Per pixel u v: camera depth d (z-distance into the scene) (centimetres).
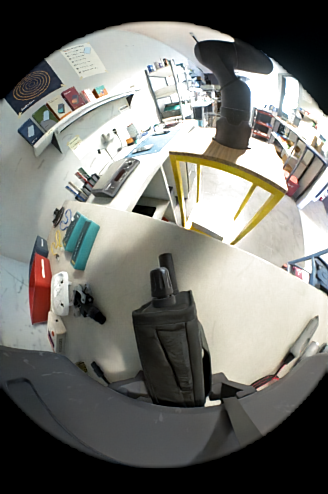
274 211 74.2
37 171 23.1
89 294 14.3
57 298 14.2
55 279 15.5
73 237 20.1
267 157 16.4
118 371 9.0
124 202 34.7
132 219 16.9
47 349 10.7
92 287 15.4
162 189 65.0
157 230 14.6
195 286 10.7
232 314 8.2
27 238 28.7
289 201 64.4
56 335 11.5
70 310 15.9
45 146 19.1
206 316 9.2
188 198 120.4
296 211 56.5
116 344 10.8
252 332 6.3
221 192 108.0
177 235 13.4
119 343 10.8
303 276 30.7
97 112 32.0
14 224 19.2
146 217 16.0
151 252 13.9
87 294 13.8
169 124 59.3
